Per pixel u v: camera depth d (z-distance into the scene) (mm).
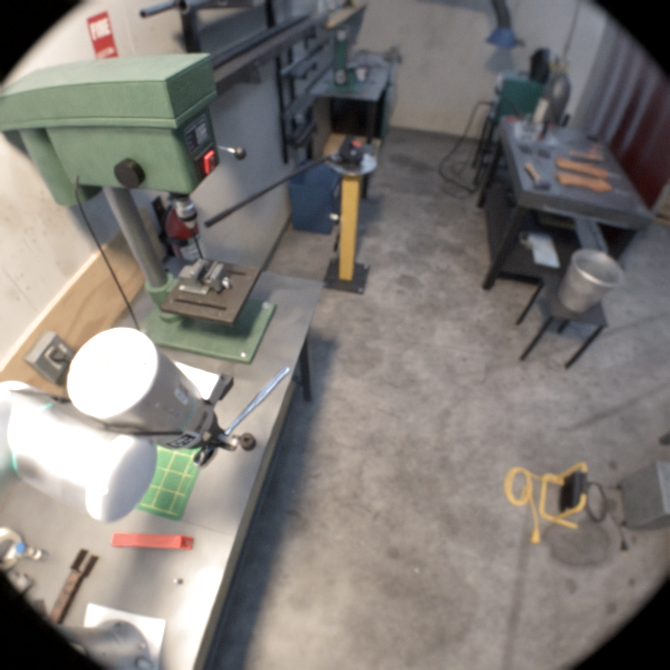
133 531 822
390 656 1313
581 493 1480
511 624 1376
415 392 2102
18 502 835
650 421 1987
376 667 1287
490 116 3297
